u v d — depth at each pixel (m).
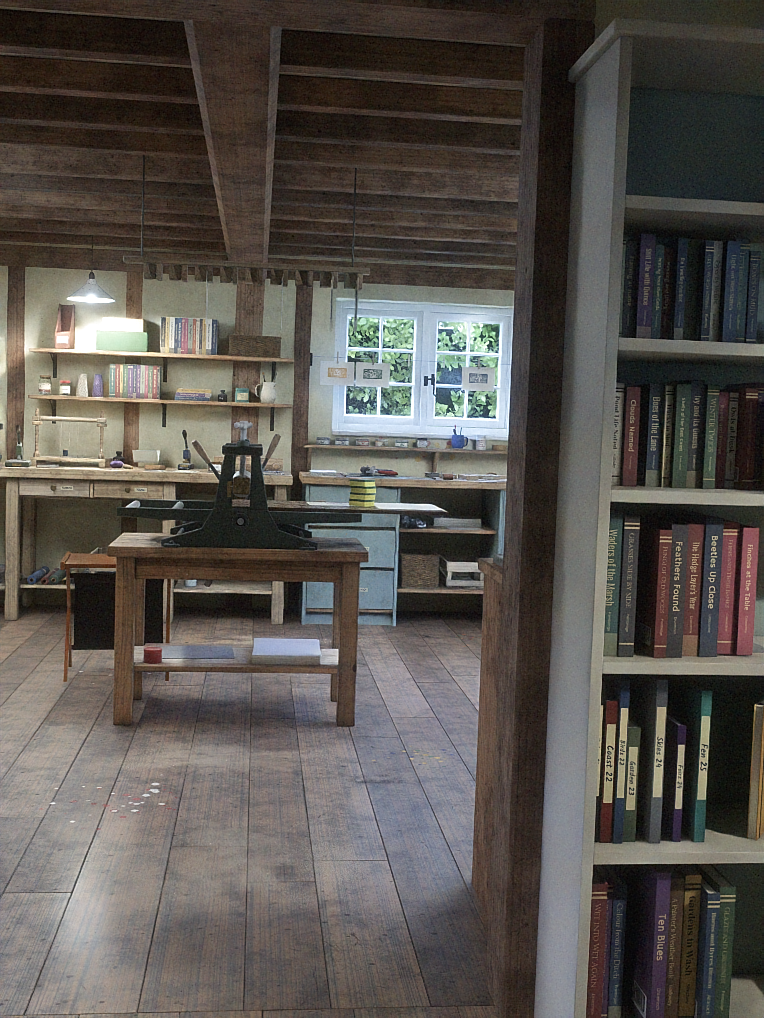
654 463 2.167
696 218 2.060
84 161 4.904
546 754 2.314
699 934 2.152
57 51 3.269
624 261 2.126
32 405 7.223
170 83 3.698
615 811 2.104
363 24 2.303
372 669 5.734
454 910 2.911
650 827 2.113
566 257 2.256
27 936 2.684
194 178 4.959
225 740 4.376
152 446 7.321
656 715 2.100
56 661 5.660
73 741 4.291
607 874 2.162
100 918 2.793
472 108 3.808
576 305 2.186
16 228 6.489
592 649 2.029
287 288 7.345
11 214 6.080
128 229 6.555
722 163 2.280
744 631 2.125
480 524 7.286
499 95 3.815
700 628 2.109
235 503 4.716
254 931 2.751
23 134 4.448
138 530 7.348
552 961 2.227
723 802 2.368
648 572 2.124
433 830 3.481
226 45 2.714
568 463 2.211
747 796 2.377
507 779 2.361
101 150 4.515
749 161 2.285
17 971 2.514
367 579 6.939
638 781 2.183
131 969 2.541
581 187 2.174
